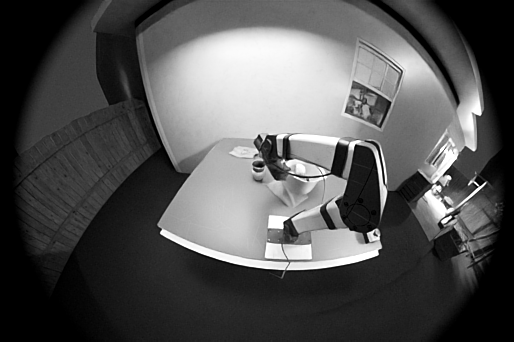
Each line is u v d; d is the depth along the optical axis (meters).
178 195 0.554
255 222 0.472
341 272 0.659
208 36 0.443
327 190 0.620
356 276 0.577
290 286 0.647
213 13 0.275
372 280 0.474
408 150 0.778
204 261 0.790
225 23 0.366
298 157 0.214
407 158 0.866
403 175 1.110
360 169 0.091
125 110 1.201
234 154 0.884
